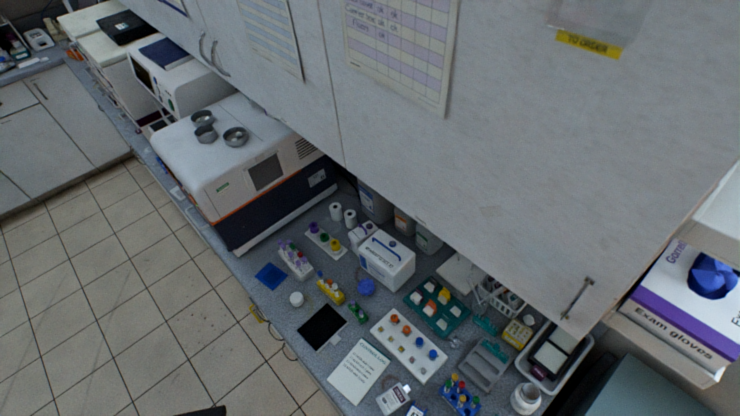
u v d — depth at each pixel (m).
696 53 0.291
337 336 1.098
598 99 0.365
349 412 0.972
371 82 0.624
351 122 0.747
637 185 0.384
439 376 1.012
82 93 2.636
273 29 0.767
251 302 2.222
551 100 0.402
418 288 1.118
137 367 2.021
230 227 1.200
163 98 1.354
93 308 2.274
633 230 0.415
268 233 1.335
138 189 2.924
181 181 1.105
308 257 1.291
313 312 1.159
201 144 1.158
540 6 0.358
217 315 2.184
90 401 1.926
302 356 1.074
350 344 1.086
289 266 1.259
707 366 0.504
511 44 0.401
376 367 1.036
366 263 1.190
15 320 2.260
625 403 0.867
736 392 0.818
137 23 1.579
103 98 2.067
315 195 1.397
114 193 2.914
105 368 2.031
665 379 0.893
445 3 0.432
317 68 0.729
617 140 0.374
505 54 0.413
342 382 1.016
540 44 0.378
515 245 0.580
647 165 0.365
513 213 0.544
